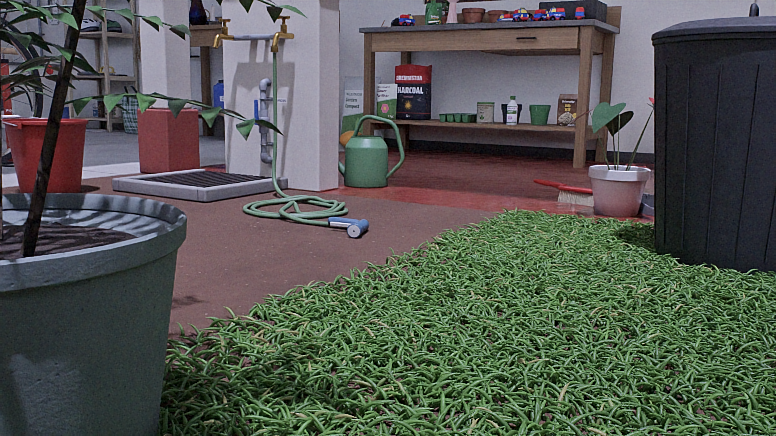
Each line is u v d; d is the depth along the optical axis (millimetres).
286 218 2157
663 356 1028
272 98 2800
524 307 1255
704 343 1101
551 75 4442
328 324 1138
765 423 841
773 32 1408
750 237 1520
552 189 2977
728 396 903
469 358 992
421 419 830
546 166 3942
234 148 2948
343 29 5190
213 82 5934
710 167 1526
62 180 2542
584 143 3857
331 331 1133
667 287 1373
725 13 3890
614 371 970
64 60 637
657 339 1101
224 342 1070
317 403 847
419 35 4276
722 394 884
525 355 998
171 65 3150
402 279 1443
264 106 2780
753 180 1490
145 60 3175
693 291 1345
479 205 2510
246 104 2878
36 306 570
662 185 1655
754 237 1518
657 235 1707
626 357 1003
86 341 612
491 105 4157
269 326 1145
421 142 4986
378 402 839
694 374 951
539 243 1775
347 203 2499
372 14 5045
